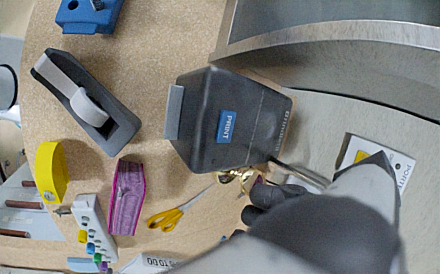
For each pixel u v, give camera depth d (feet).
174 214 0.932
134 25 0.459
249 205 0.357
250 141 0.558
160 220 0.918
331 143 0.856
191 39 0.644
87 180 0.545
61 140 0.417
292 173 0.584
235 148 0.521
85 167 0.527
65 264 0.439
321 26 0.236
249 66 0.664
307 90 1.036
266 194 0.290
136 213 0.508
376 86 0.392
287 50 0.374
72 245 0.499
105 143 0.432
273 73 0.869
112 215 0.441
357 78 0.435
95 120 0.386
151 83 0.620
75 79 0.333
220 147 0.477
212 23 0.665
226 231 1.544
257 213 0.325
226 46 0.583
